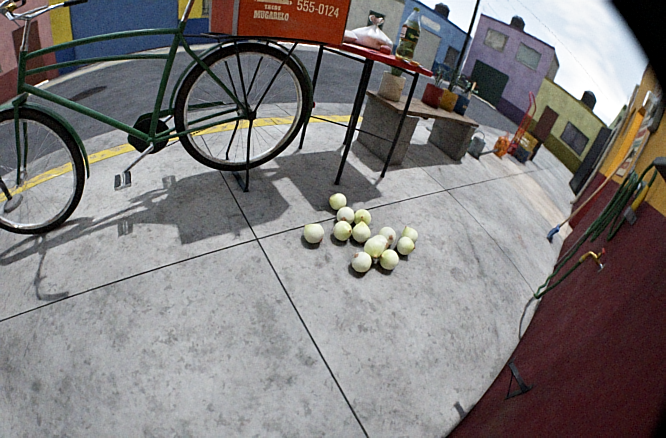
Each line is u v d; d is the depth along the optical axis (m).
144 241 0.997
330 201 1.194
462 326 0.890
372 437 0.625
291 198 1.254
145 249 0.973
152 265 0.930
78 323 0.734
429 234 1.221
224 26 0.673
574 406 0.209
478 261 1.148
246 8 0.549
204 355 0.749
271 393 0.699
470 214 1.429
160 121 0.954
